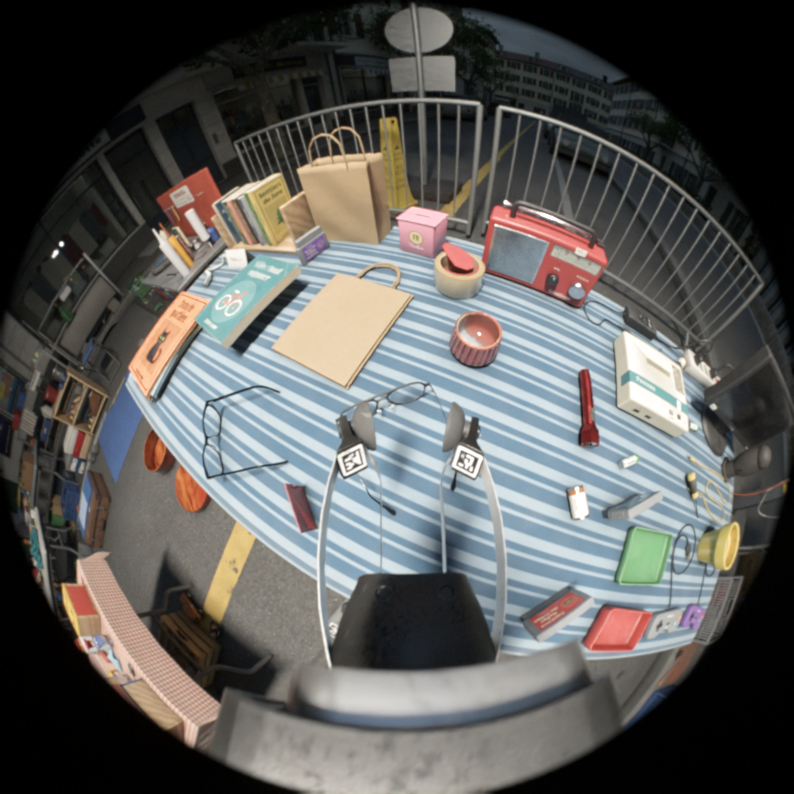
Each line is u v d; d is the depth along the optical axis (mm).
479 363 372
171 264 980
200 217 898
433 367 395
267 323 469
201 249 955
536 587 254
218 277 582
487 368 388
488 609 251
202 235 826
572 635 206
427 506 318
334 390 395
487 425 353
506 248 391
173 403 421
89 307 1450
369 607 73
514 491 313
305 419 380
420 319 435
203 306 472
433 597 75
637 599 199
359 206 441
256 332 464
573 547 268
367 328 422
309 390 399
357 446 158
